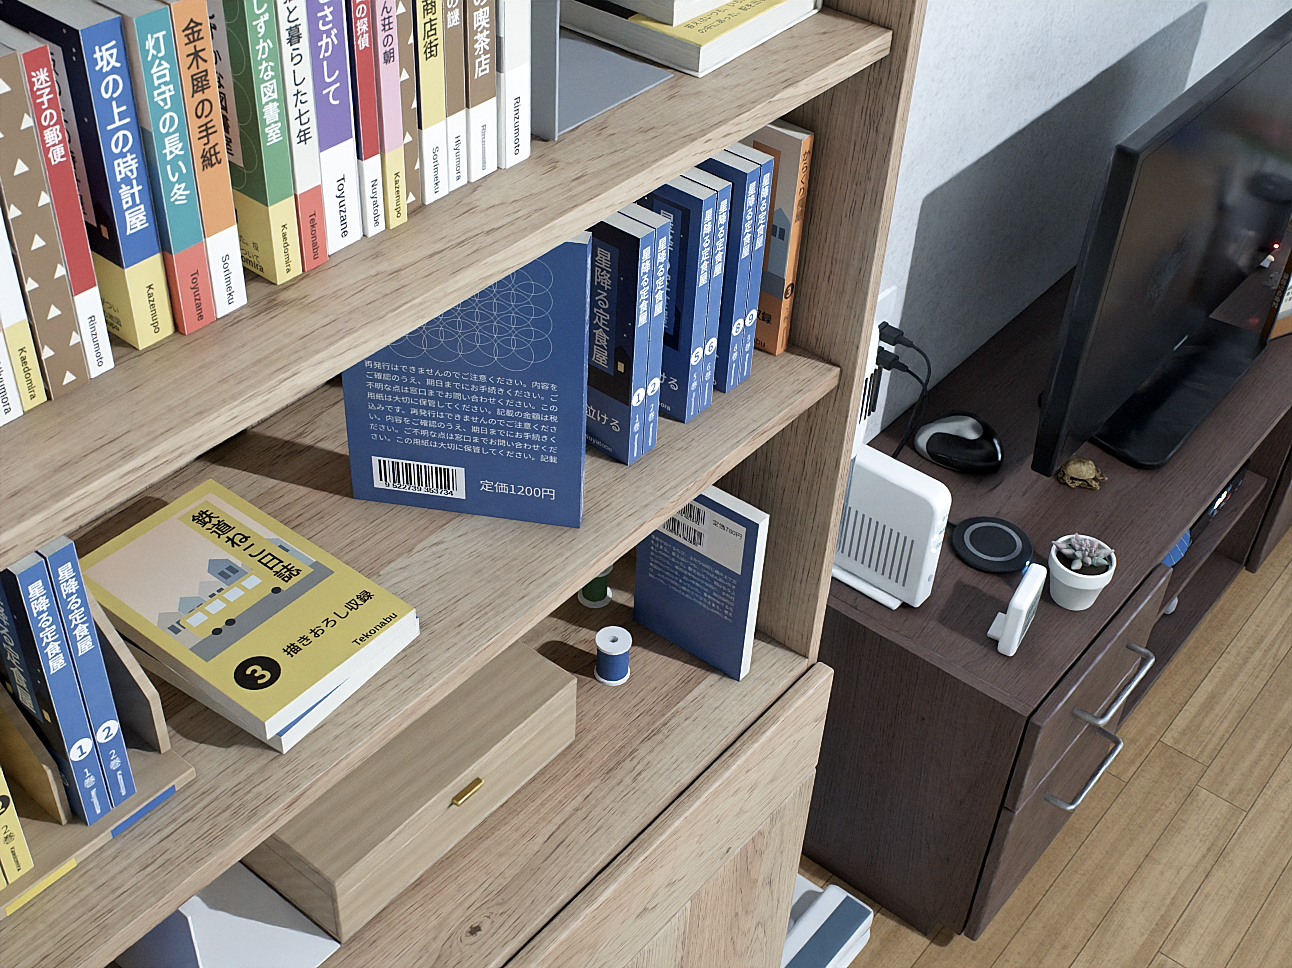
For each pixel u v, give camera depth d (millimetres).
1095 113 2144
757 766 1298
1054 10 1874
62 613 720
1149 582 1835
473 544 988
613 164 837
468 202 800
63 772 783
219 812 821
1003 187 1995
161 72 627
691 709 1292
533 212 795
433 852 1154
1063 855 2069
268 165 696
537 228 784
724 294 1074
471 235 776
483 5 763
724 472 1075
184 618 887
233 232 696
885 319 1859
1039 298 2286
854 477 1729
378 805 1112
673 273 1028
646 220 958
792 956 1881
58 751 771
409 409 962
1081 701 1762
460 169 806
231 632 881
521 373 932
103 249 666
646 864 1196
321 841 1086
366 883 1095
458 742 1159
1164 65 2286
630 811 1209
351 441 985
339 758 853
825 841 2002
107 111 621
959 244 1962
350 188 747
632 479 1044
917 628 1756
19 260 616
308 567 924
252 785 836
